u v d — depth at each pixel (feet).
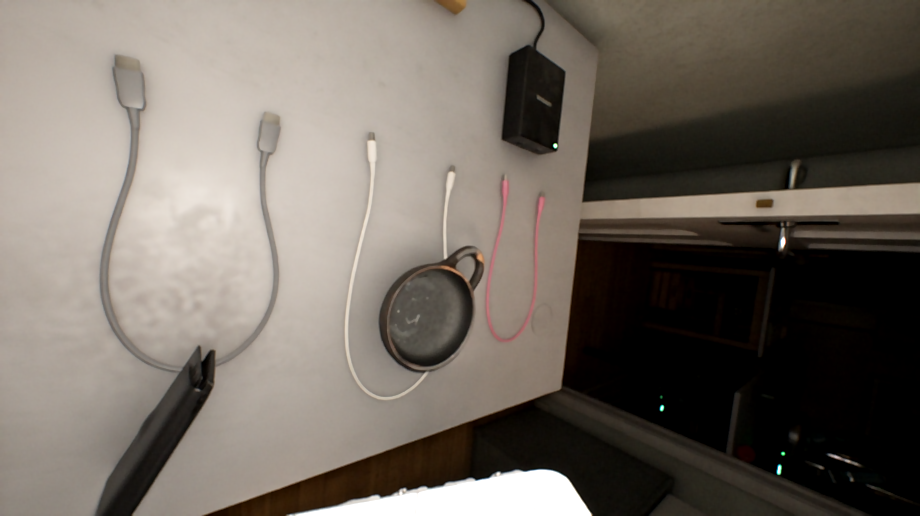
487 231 1.580
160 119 0.827
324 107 1.064
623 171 4.758
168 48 0.822
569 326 6.769
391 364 1.325
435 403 1.493
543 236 1.858
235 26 0.900
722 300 9.109
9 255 0.703
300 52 1.004
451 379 1.538
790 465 6.687
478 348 1.628
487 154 1.526
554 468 4.440
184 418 0.710
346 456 1.246
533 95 1.499
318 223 1.091
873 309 11.768
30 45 0.691
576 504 0.248
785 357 12.813
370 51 1.137
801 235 2.526
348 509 0.281
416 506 0.271
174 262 0.873
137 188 0.814
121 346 0.827
